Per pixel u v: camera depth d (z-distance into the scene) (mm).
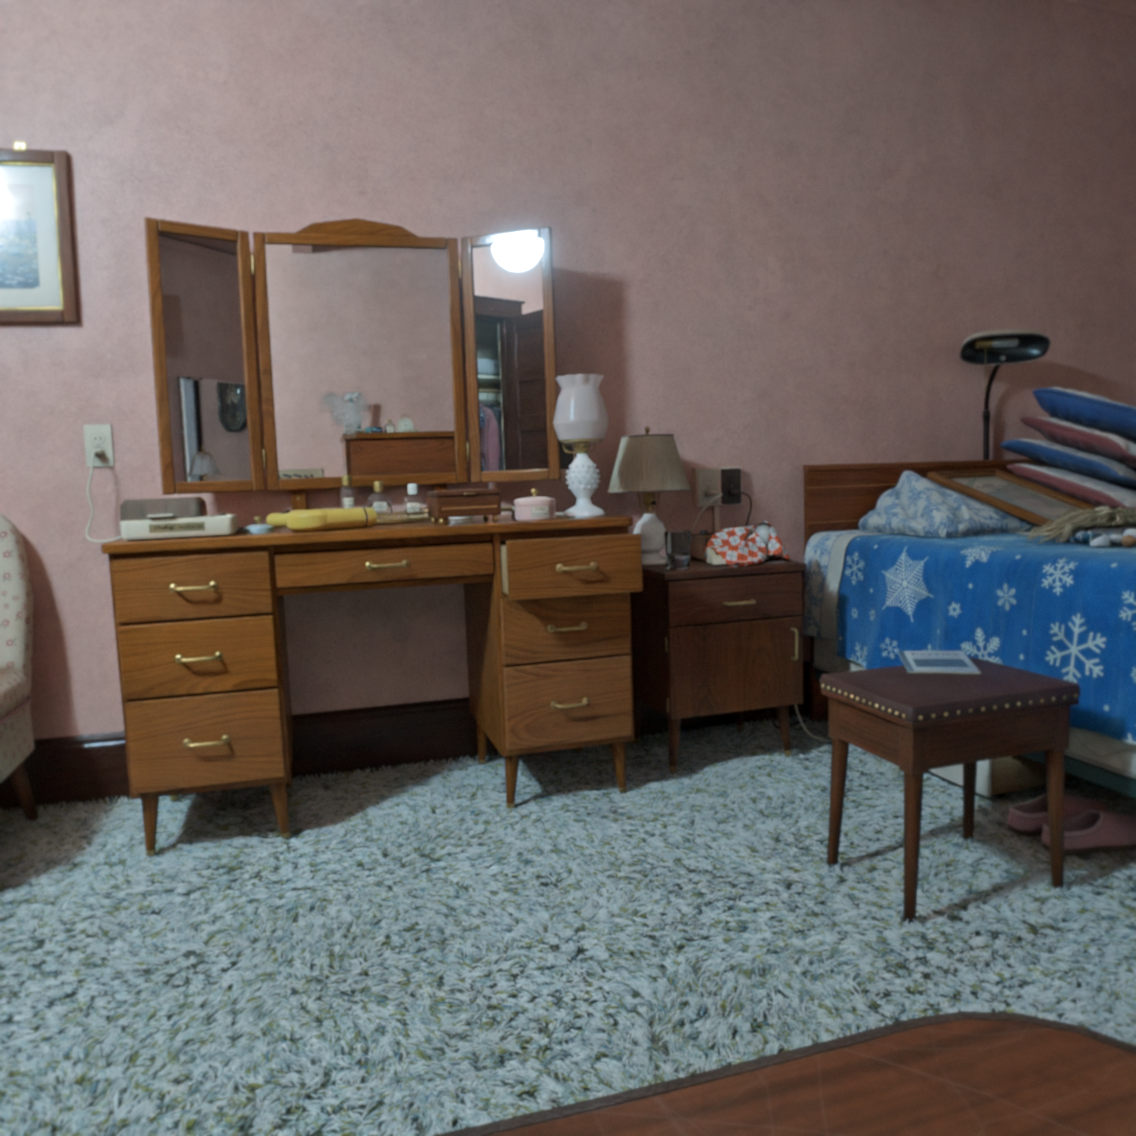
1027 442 2786
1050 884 1694
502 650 2178
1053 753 1673
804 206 2858
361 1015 1390
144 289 2331
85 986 1489
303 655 2534
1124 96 3196
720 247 2787
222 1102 1191
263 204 2396
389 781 2521
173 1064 1275
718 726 2911
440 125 2510
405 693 2627
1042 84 3085
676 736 2466
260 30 2351
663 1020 1352
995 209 3070
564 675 2221
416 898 1794
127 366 2336
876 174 2923
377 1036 1331
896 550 2425
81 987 1484
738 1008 1379
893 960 1490
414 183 2505
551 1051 1284
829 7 2822
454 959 1548
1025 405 3178
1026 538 2359
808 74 2821
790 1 2782
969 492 2623
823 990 1407
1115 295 3258
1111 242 3232
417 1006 1413
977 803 2167
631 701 2281
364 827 2181
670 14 2673
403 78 2469
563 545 2086
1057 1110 130
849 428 2976
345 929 1670
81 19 2225
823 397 2937
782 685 2500
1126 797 2178
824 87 2842
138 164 2298
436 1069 1254
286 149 2399
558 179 2621
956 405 3092
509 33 2541
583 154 2636
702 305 2786
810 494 2851
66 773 2363
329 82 2415
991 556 2090
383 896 1803
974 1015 156
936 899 1709
